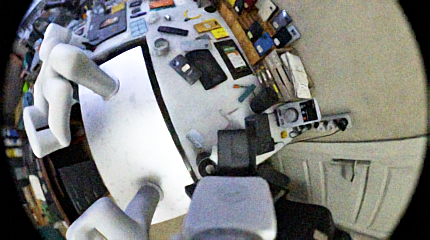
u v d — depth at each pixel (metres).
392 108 0.119
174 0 0.570
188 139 0.479
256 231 0.066
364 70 0.208
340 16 0.200
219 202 0.111
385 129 0.156
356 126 0.294
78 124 0.817
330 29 0.269
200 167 0.356
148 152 0.443
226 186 0.143
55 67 0.136
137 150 0.433
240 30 0.547
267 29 0.506
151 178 0.428
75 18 0.239
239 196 0.121
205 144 0.492
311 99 0.414
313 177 0.645
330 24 0.257
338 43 0.268
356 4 0.111
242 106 0.556
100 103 0.413
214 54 0.564
